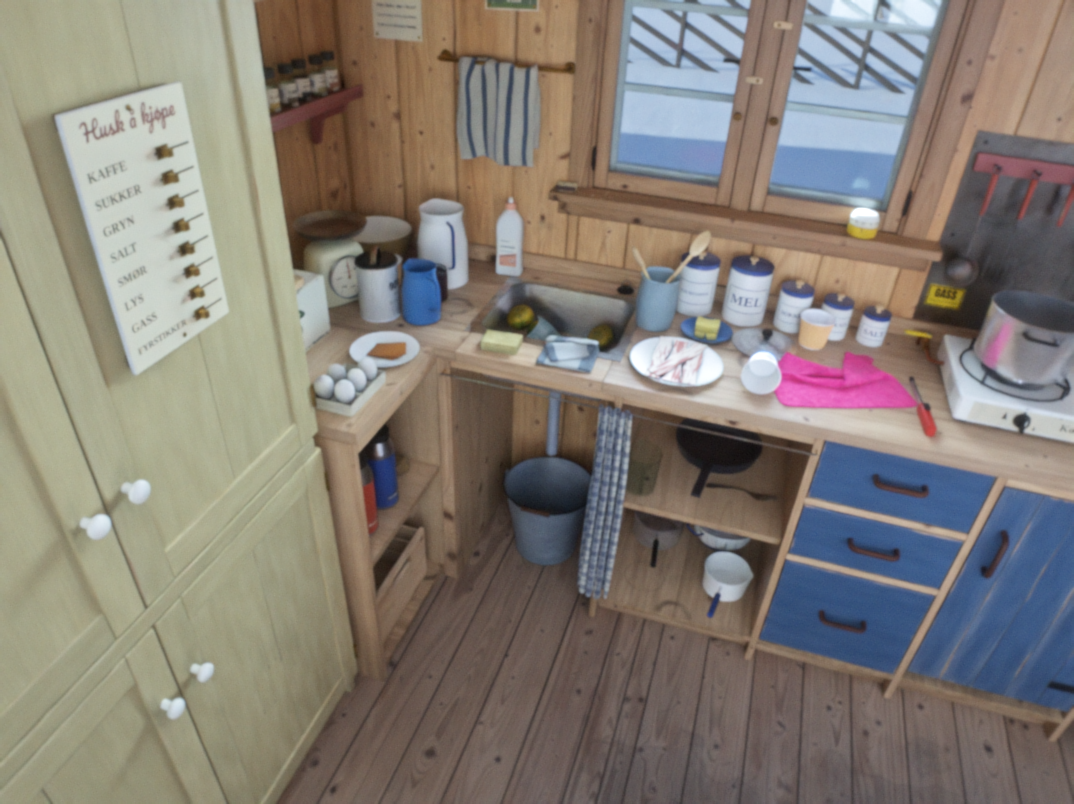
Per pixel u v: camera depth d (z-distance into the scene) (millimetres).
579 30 1863
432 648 2151
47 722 973
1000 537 1678
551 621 2252
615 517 1965
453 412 2016
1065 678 1833
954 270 1866
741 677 2111
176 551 1166
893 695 2075
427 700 2010
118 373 985
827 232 1883
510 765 1866
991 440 1626
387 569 2315
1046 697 1885
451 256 2077
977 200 1790
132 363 977
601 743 1926
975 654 1883
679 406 1727
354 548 1762
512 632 2212
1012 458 1573
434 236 2045
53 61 795
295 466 1459
